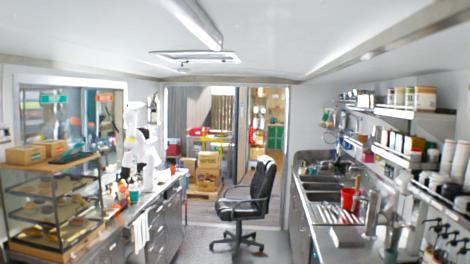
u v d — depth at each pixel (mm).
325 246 1744
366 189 2503
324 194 2848
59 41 1378
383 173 2347
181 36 1474
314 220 2154
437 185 1136
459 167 1147
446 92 1441
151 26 1244
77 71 2144
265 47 1666
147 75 3542
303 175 3501
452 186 1052
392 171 2077
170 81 4014
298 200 3004
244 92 6511
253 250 3522
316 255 1875
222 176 6775
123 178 2208
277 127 10435
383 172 2337
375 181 2415
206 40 1188
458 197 999
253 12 976
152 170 2677
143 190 2667
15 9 818
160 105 4066
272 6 886
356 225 2056
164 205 2834
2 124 1415
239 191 5870
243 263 3213
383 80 2398
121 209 2199
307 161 3708
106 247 1706
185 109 7202
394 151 1588
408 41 827
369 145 2140
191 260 3230
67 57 1829
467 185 1063
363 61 1369
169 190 2982
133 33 1374
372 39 1047
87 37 1376
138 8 965
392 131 1823
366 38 1090
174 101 7201
